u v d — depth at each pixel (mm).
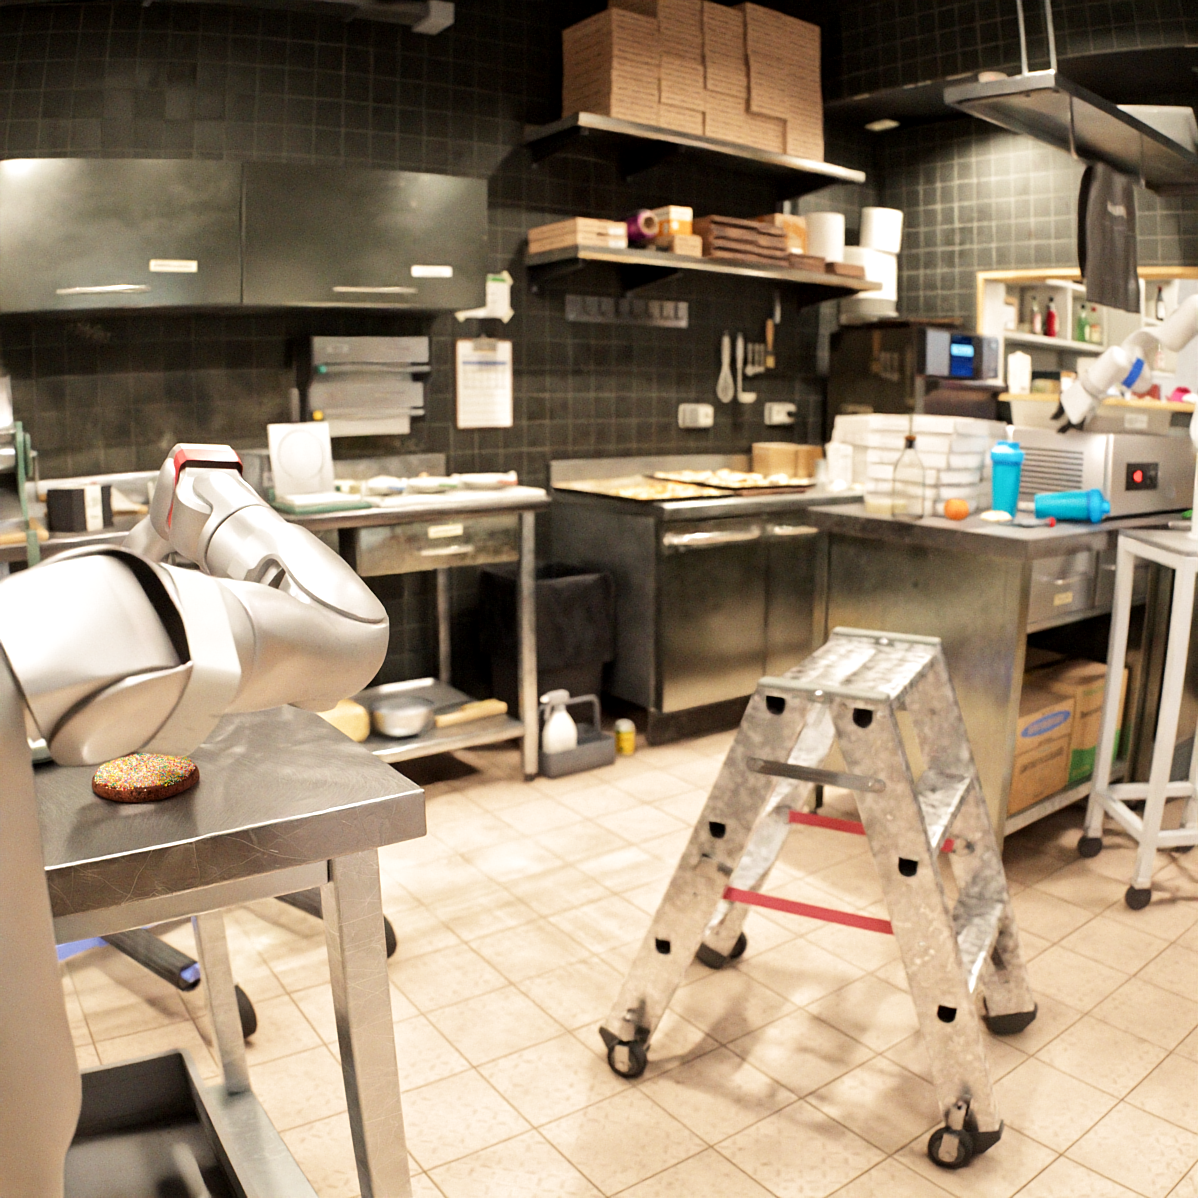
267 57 2939
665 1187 1494
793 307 4423
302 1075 1761
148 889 666
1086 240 2342
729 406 4308
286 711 974
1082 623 2906
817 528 2744
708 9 3449
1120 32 2921
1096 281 2363
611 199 3788
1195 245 3385
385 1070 840
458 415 3587
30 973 355
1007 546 2259
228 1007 1379
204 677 421
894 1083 1734
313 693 535
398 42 3179
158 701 405
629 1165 1548
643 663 3525
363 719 2982
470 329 3558
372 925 810
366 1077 830
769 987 2077
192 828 698
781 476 3851
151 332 2931
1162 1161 1419
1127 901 2291
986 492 2818
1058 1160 1474
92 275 2482
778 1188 1481
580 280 3778
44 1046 362
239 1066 1403
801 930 2311
